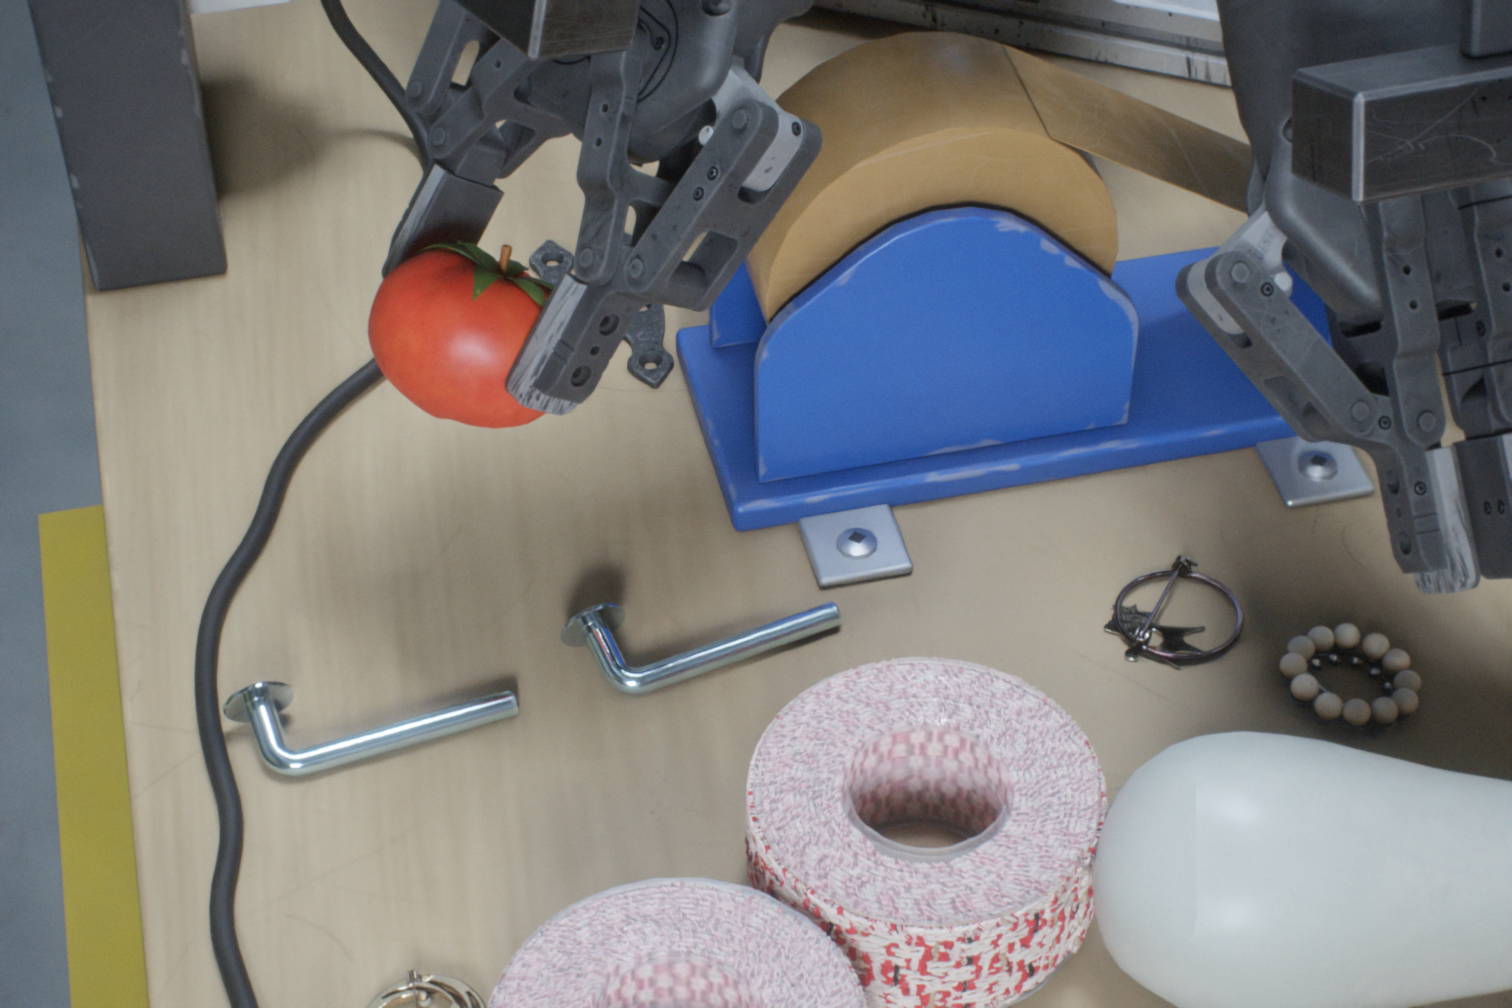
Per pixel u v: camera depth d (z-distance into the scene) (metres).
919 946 0.694
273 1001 0.726
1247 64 0.701
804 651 0.815
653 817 0.770
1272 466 0.866
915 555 0.844
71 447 2.146
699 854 0.761
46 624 2.009
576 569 0.840
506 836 0.766
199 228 0.924
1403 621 0.823
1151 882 0.672
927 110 0.790
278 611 0.828
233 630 0.822
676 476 0.869
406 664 0.812
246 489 0.866
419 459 0.875
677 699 0.802
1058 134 0.798
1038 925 0.706
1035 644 0.817
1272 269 0.697
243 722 0.794
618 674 0.798
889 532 0.845
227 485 0.867
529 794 0.776
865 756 0.741
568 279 0.721
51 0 0.852
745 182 0.694
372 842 0.764
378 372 0.898
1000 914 0.692
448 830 0.767
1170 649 0.813
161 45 0.872
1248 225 0.698
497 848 0.763
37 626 2.009
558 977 0.682
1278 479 0.861
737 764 0.784
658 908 0.697
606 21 0.642
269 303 0.931
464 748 0.789
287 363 0.909
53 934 1.809
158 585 0.836
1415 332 0.693
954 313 0.817
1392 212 0.690
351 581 0.837
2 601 2.027
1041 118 0.800
